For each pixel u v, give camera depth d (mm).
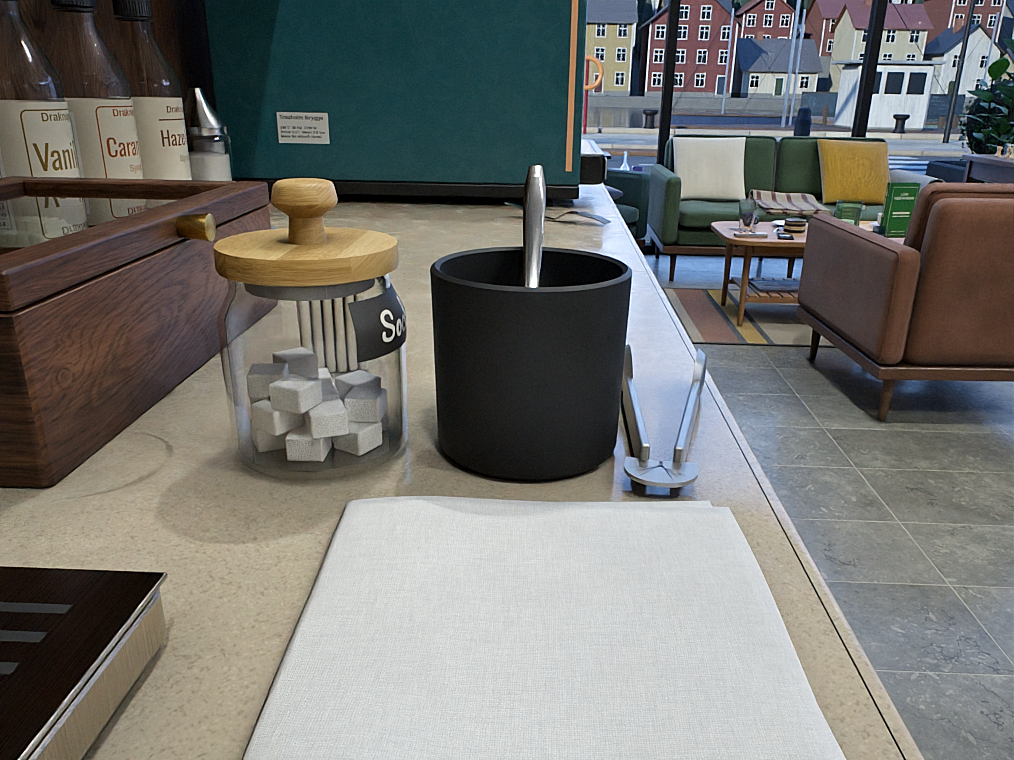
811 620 258
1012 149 4695
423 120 1084
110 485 335
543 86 1063
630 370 424
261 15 1046
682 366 491
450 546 281
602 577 267
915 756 206
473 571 269
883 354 2605
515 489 338
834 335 2978
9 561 282
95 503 321
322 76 1070
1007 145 4728
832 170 4791
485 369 326
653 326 572
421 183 1115
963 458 2482
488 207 1112
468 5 1032
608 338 331
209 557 286
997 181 4443
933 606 1765
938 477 2356
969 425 2729
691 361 500
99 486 334
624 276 333
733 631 239
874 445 2562
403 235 897
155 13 1049
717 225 3970
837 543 2004
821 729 203
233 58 1066
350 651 232
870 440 2598
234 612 257
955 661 1595
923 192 2540
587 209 1110
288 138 1099
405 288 665
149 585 232
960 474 2377
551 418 330
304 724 203
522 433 332
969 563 1928
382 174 1112
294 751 193
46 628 214
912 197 3639
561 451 338
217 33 1056
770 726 204
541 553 279
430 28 1044
